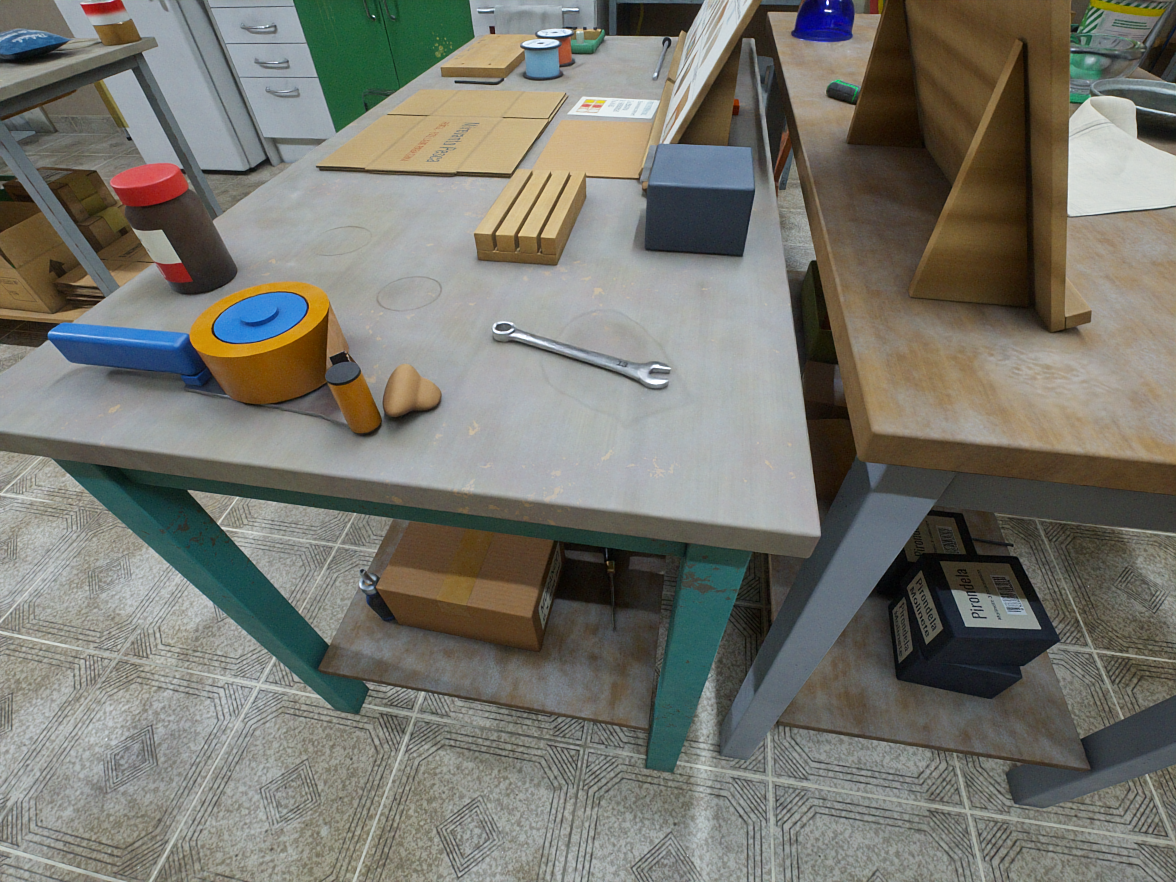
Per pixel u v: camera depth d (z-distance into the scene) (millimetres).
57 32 3089
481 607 809
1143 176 581
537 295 556
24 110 1547
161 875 870
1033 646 721
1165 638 1103
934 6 465
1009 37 331
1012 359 379
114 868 876
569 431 423
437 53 2447
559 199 657
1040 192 349
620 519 378
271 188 760
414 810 930
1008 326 406
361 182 765
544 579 850
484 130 882
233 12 2451
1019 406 347
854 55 972
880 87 619
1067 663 1075
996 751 778
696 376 465
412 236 650
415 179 768
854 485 447
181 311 550
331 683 934
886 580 919
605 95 1026
